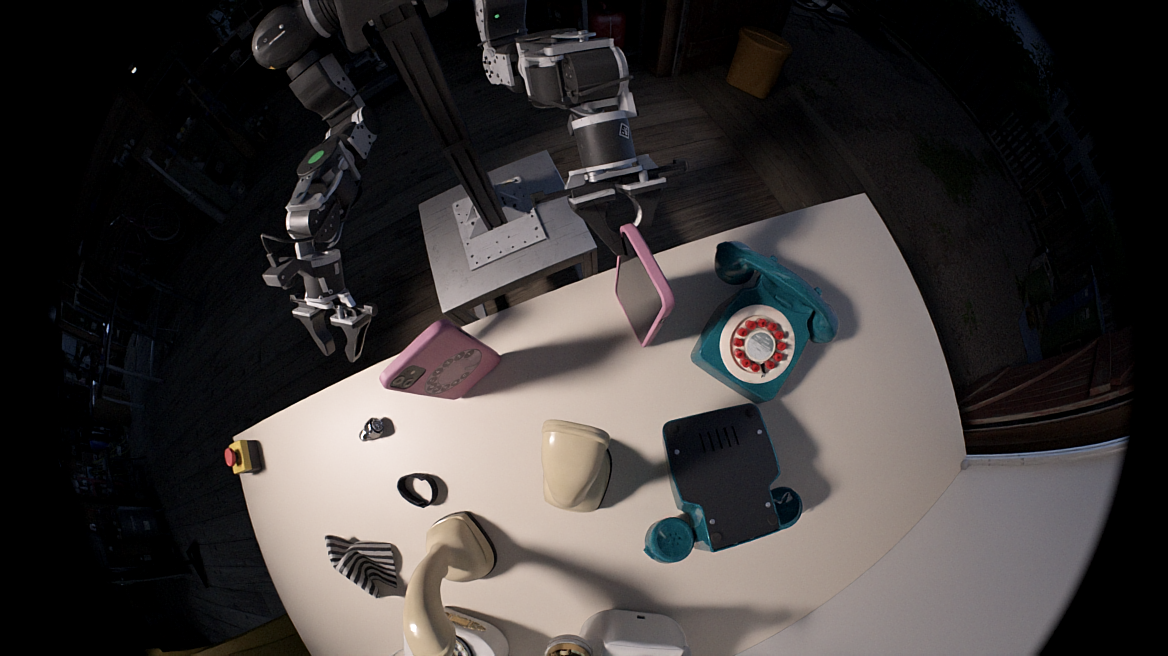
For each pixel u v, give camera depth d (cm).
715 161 146.6
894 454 43.7
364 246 142.0
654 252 134.9
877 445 44.4
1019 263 133.4
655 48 158.4
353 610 39.4
